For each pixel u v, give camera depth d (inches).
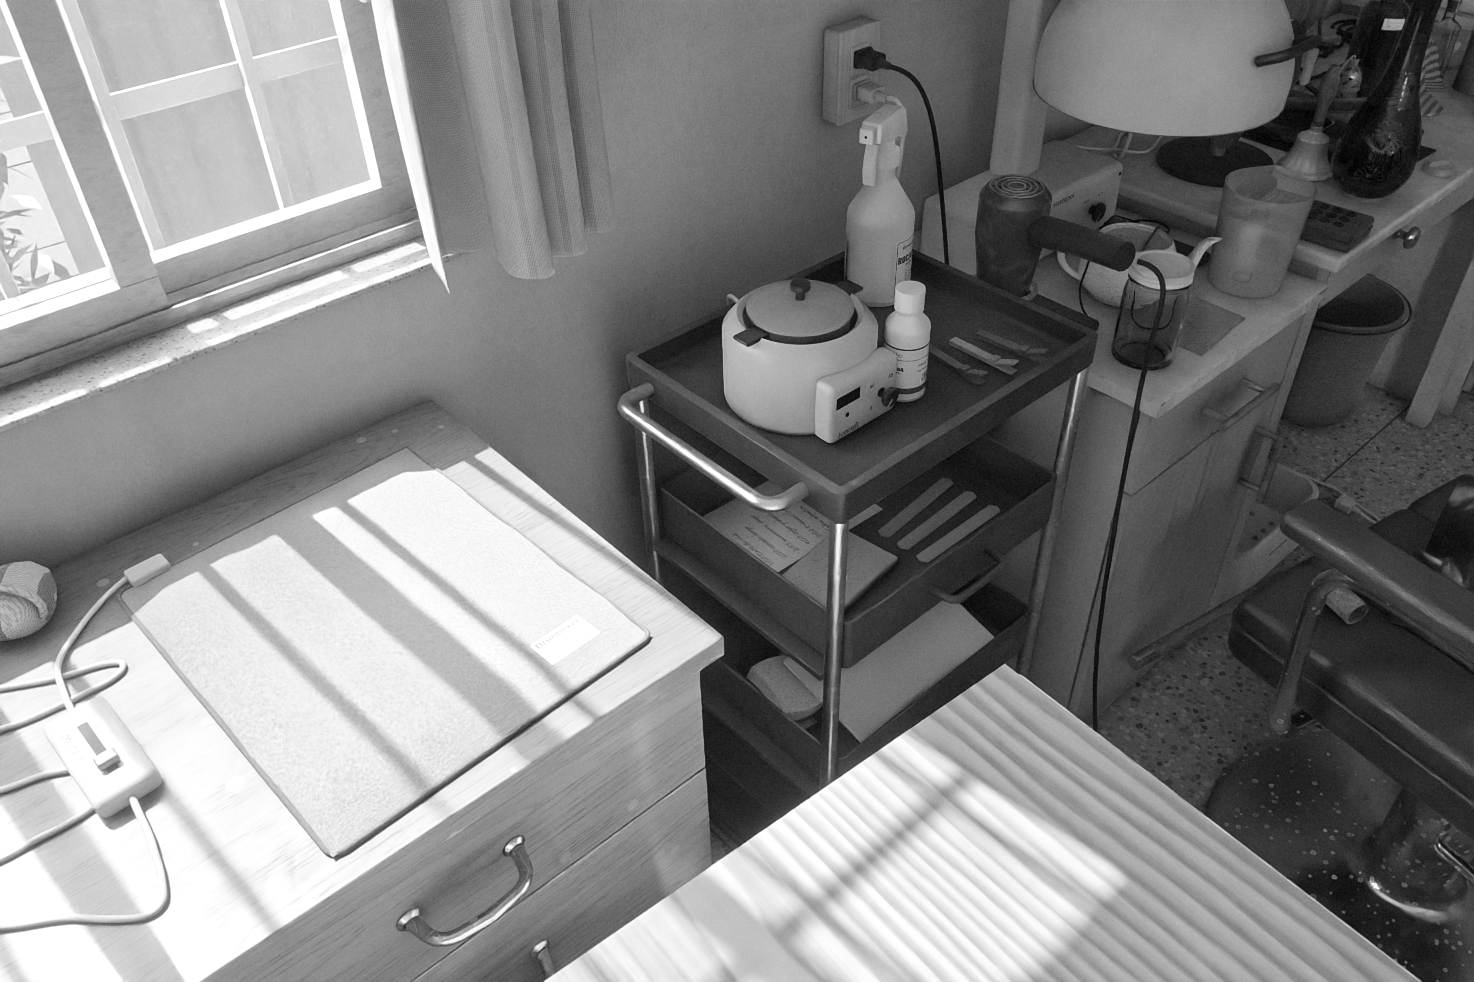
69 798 33.97
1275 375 64.50
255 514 43.92
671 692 39.00
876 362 46.42
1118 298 59.15
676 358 52.26
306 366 45.26
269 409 45.05
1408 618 45.30
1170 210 66.85
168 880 31.79
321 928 32.56
